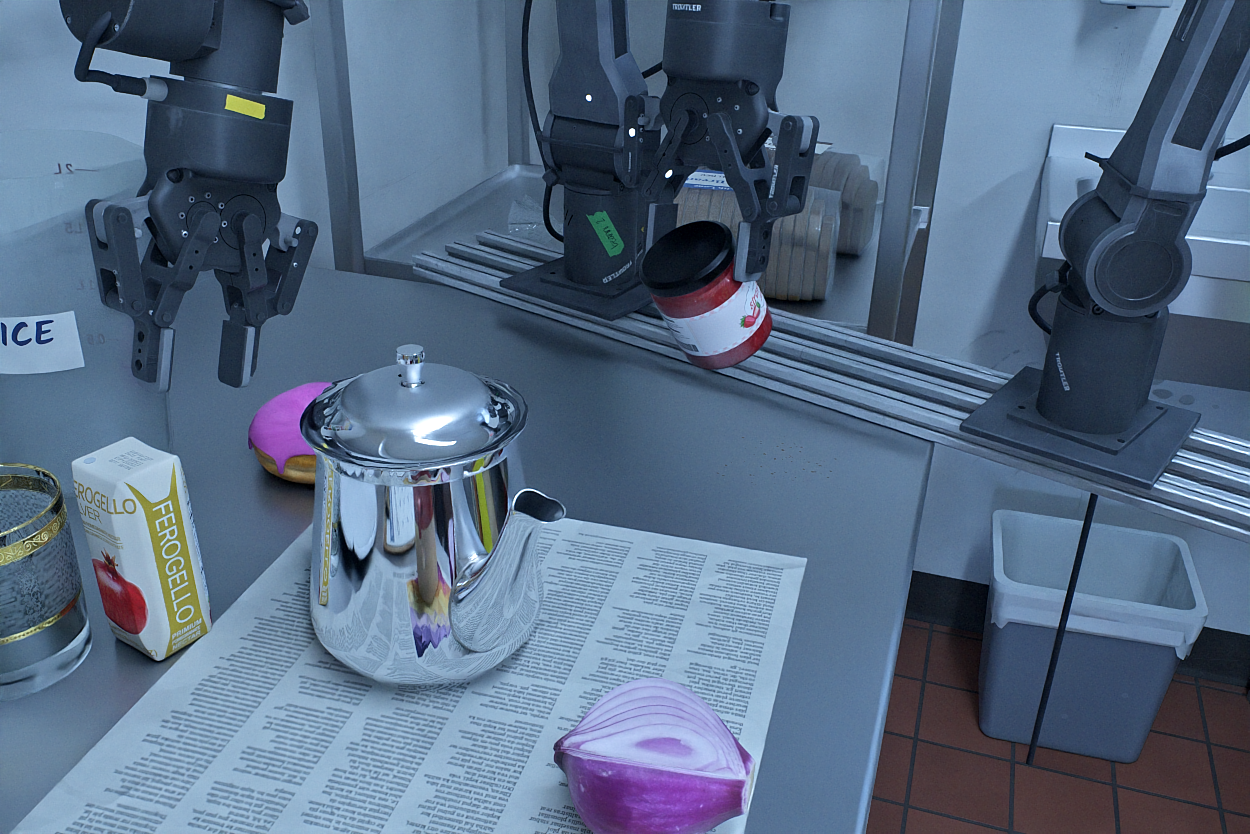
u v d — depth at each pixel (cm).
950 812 169.5
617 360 93.0
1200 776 177.3
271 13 61.0
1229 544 187.7
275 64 62.4
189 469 75.5
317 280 107.8
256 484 74.0
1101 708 175.0
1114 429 76.5
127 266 59.8
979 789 173.8
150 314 62.0
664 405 85.8
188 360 90.9
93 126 94.8
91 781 50.6
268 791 50.3
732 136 69.6
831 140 180.0
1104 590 186.7
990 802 171.4
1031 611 169.1
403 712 55.1
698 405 85.9
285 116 62.7
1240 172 162.6
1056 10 162.4
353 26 129.9
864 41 172.2
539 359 92.8
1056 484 192.7
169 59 58.7
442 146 155.7
